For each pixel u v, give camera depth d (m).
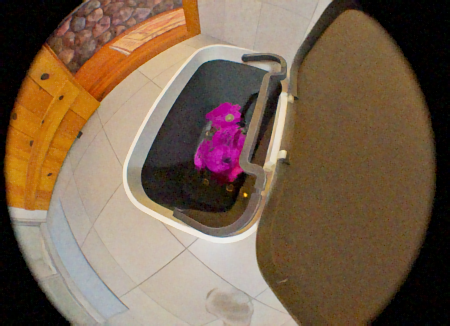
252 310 0.281
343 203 0.051
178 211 0.133
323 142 0.083
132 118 0.415
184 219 0.127
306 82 0.126
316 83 0.102
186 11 0.376
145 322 0.243
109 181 0.370
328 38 0.067
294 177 0.112
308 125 0.110
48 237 0.250
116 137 0.402
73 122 0.337
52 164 0.301
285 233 0.093
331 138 0.074
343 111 0.063
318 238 0.058
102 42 0.609
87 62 0.618
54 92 0.148
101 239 0.327
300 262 0.062
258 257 0.091
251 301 0.292
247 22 0.329
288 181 0.120
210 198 0.360
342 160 0.060
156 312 0.269
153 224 0.347
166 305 0.283
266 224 0.117
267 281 0.063
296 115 0.141
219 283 0.311
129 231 0.340
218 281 0.312
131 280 0.300
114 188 0.366
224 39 0.499
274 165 0.137
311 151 0.097
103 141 0.400
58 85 0.149
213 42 0.507
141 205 0.126
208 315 0.277
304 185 0.093
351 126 0.055
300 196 0.094
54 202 0.341
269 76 0.142
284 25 0.250
